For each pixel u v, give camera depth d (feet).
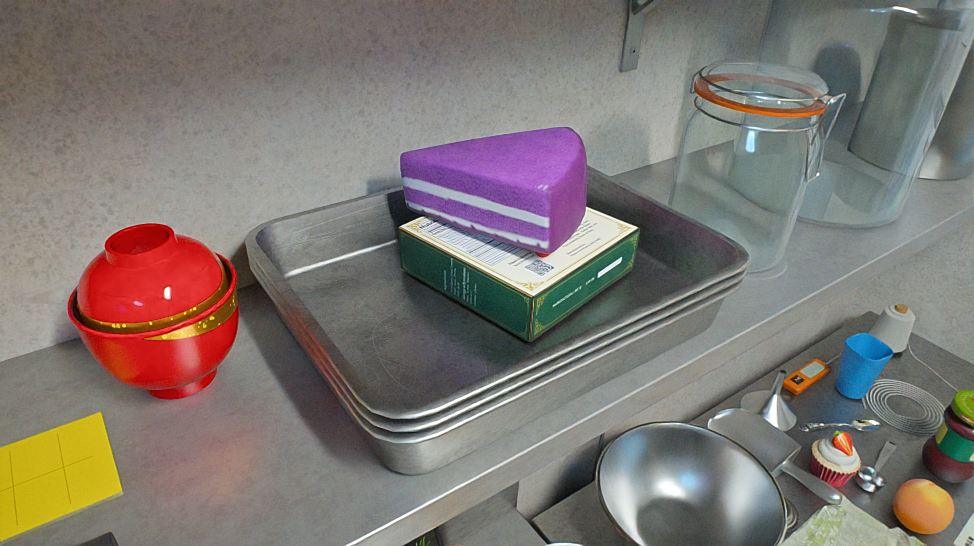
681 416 3.706
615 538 2.825
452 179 1.482
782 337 4.044
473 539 2.805
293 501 1.129
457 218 1.532
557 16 1.864
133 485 1.146
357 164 1.714
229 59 1.405
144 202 1.443
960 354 3.992
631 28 2.036
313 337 1.193
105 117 1.317
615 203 1.798
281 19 1.429
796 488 3.071
